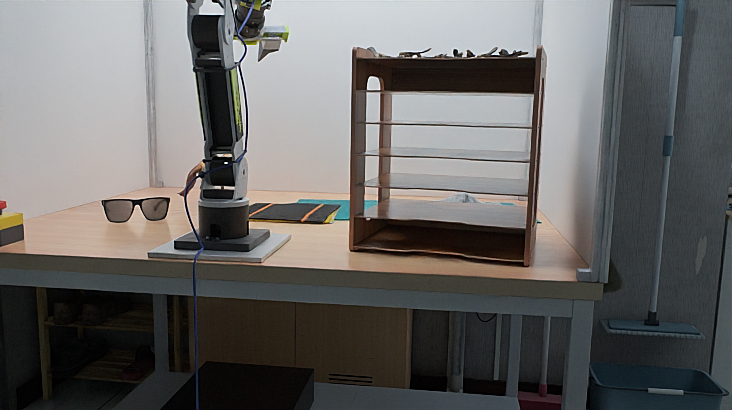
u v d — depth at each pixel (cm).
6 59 138.1
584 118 122.1
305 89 197.8
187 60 201.2
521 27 187.0
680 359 236.0
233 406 167.7
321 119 198.6
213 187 123.7
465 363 247.3
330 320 216.8
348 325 216.2
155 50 202.0
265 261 112.3
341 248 123.7
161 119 205.2
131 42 191.8
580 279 103.1
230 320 221.8
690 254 229.8
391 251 121.9
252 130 201.9
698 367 235.6
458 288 105.8
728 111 220.9
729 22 216.6
